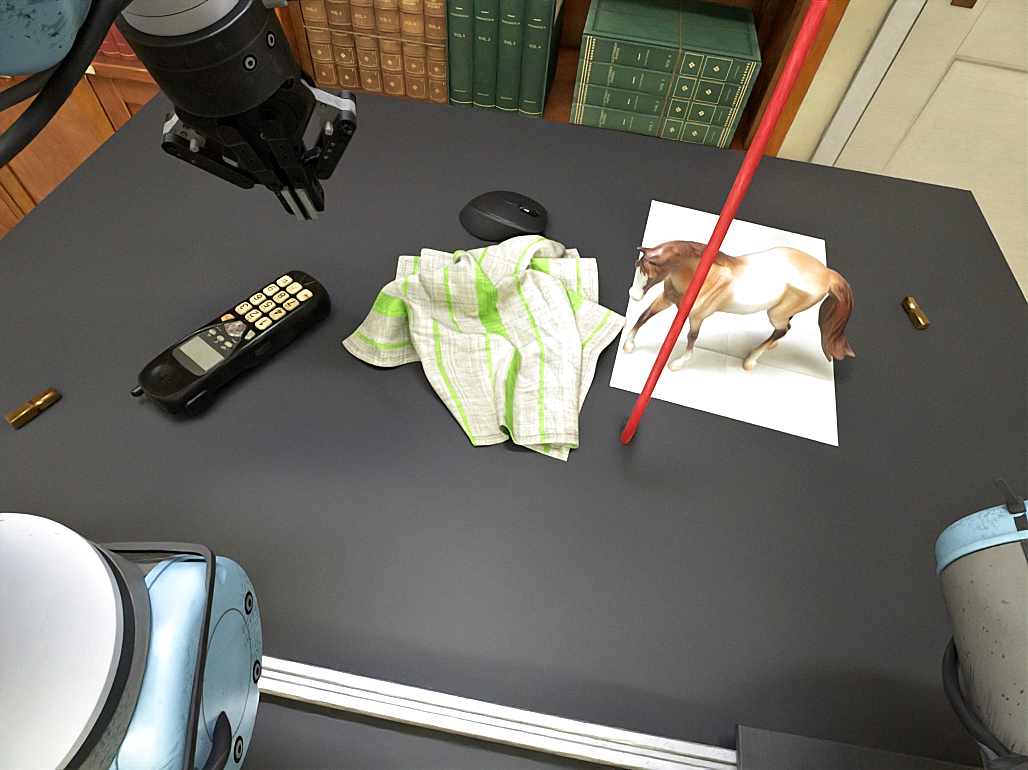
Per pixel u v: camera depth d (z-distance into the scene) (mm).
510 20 883
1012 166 1239
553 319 532
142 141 698
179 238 601
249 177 384
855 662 397
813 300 457
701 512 456
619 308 582
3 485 431
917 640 408
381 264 597
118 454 453
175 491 438
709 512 457
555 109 1034
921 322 585
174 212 625
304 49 997
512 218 614
